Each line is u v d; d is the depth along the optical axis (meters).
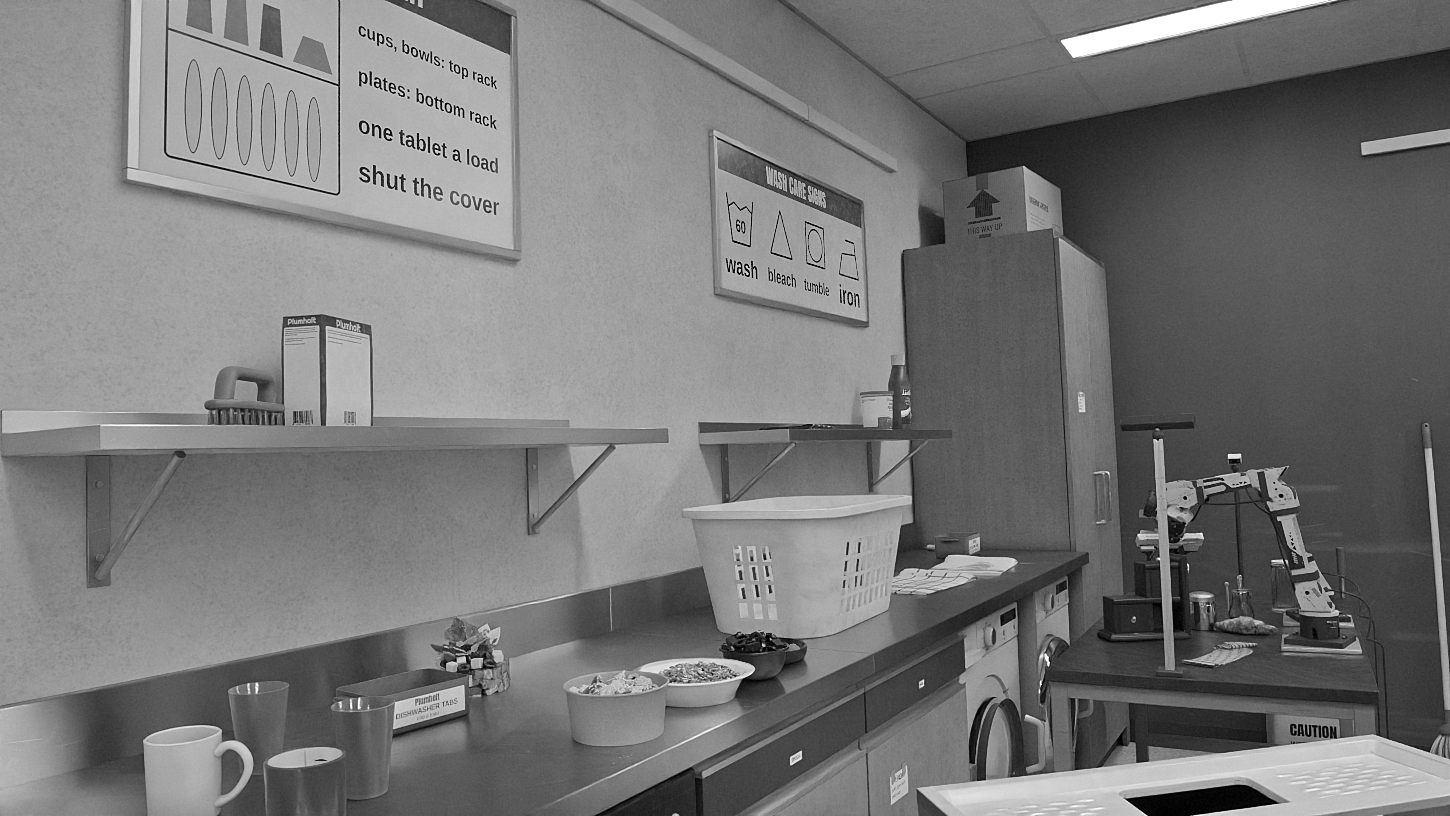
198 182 1.462
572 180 2.216
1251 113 3.994
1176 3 3.216
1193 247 4.102
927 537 3.764
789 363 3.031
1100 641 2.757
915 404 3.807
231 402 1.278
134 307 1.383
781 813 1.575
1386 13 3.309
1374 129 3.754
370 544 1.700
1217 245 4.052
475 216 1.942
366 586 1.687
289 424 1.465
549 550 2.080
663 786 1.321
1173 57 3.676
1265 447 3.934
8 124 1.255
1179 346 4.122
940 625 2.161
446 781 1.186
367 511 1.699
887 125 3.833
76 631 1.290
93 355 1.331
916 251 3.823
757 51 2.982
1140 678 2.331
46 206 1.290
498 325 1.994
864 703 1.868
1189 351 4.100
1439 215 3.631
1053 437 3.518
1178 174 4.142
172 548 1.408
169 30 1.435
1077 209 4.367
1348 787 1.601
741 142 2.866
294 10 1.618
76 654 1.288
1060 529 3.495
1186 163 4.125
